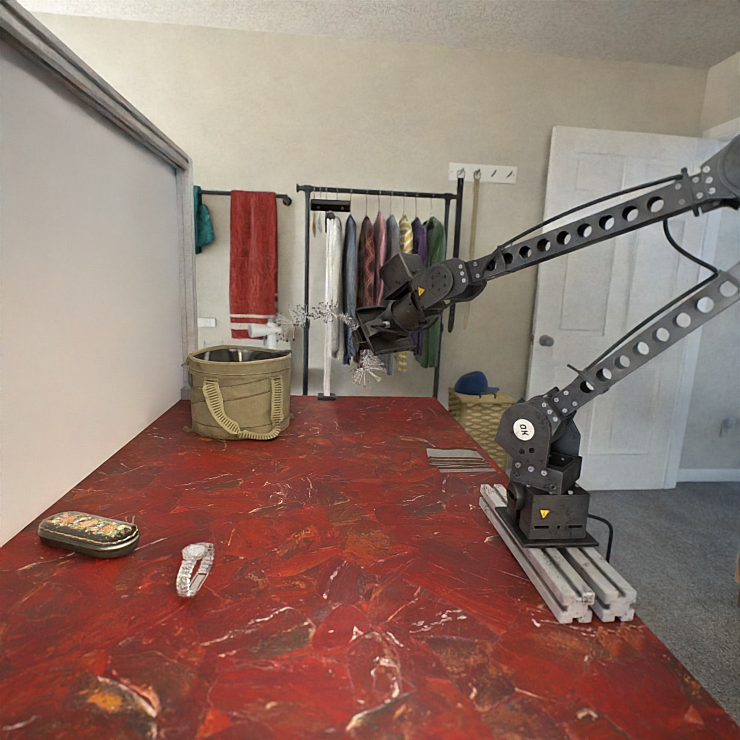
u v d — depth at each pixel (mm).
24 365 712
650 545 2265
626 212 595
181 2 2149
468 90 2506
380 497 867
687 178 522
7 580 598
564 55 2502
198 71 2382
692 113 2627
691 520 2530
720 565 2120
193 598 578
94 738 400
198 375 1132
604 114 2588
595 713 442
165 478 912
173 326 1407
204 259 2554
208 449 1073
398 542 719
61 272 807
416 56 2454
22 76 694
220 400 1113
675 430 2853
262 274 2420
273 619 547
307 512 801
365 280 2125
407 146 2533
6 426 674
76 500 812
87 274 895
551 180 2454
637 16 2121
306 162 2505
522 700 453
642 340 573
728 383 2957
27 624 525
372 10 2154
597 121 2592
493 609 578
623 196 2515
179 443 1103
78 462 875
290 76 2422
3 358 665
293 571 638
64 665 473
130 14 2265
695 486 2978
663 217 557
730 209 2748
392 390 2781
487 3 2067
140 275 1150
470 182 2596
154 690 448
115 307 1016
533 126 2569
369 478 948
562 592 554
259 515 785
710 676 1502
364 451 1098
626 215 596
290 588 603
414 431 1259
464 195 2606
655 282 2633
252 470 966
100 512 775
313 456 1055
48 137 762
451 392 2637
